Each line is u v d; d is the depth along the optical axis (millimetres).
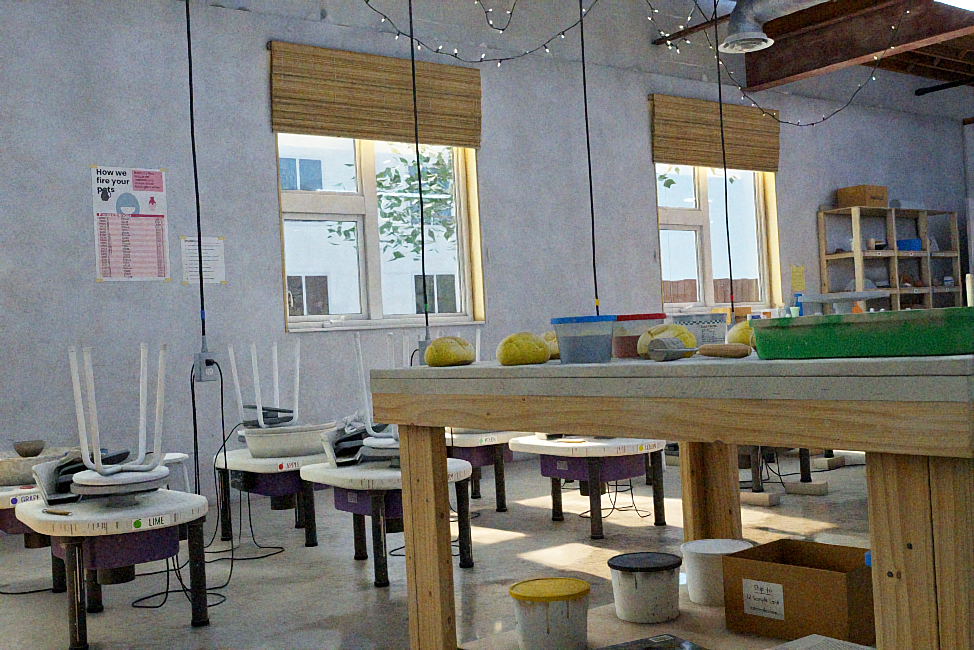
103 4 6095
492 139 7775
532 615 2197
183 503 3517
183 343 6290
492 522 5239
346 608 3682
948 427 1253
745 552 2385
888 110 10946
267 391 6603
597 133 8421
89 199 5997
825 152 10251
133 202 6146
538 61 8080
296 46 6761
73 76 5974
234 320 6492
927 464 1319
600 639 2299
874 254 9910
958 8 7974
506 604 3615
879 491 1373
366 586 4001
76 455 3736
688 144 9006
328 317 7059
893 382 1307
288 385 6691
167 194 6273
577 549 4471
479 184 7683
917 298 11114
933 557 1317
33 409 5765
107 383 6011
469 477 4242
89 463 3579
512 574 4067
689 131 9001
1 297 5692
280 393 6656
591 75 8410
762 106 9697
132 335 6109
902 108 11216
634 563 2452
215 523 5680
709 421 1546
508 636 2361
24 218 5781
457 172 7752
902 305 10604
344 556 4595
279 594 3948
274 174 6700
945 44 9791
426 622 2235
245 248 6557
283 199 6862
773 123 9677
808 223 10036
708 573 2520
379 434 4237
